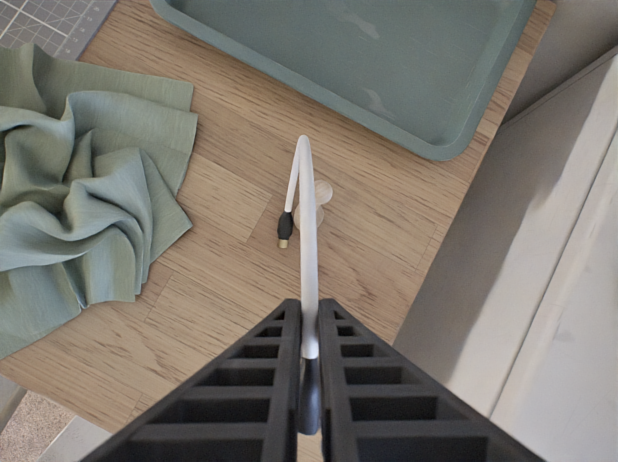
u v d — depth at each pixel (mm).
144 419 67
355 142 326
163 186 299
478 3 346
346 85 327
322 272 312
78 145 288
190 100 317
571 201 291
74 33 314
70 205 269
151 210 293
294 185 285
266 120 322
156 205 298
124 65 317
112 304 296
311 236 126
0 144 286
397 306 314
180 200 309
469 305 356
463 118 309
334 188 320
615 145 276
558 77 435
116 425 287
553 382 241
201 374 82
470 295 364
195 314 300
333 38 331
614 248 254
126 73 316
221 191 313
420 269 319
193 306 301
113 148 302
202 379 81
